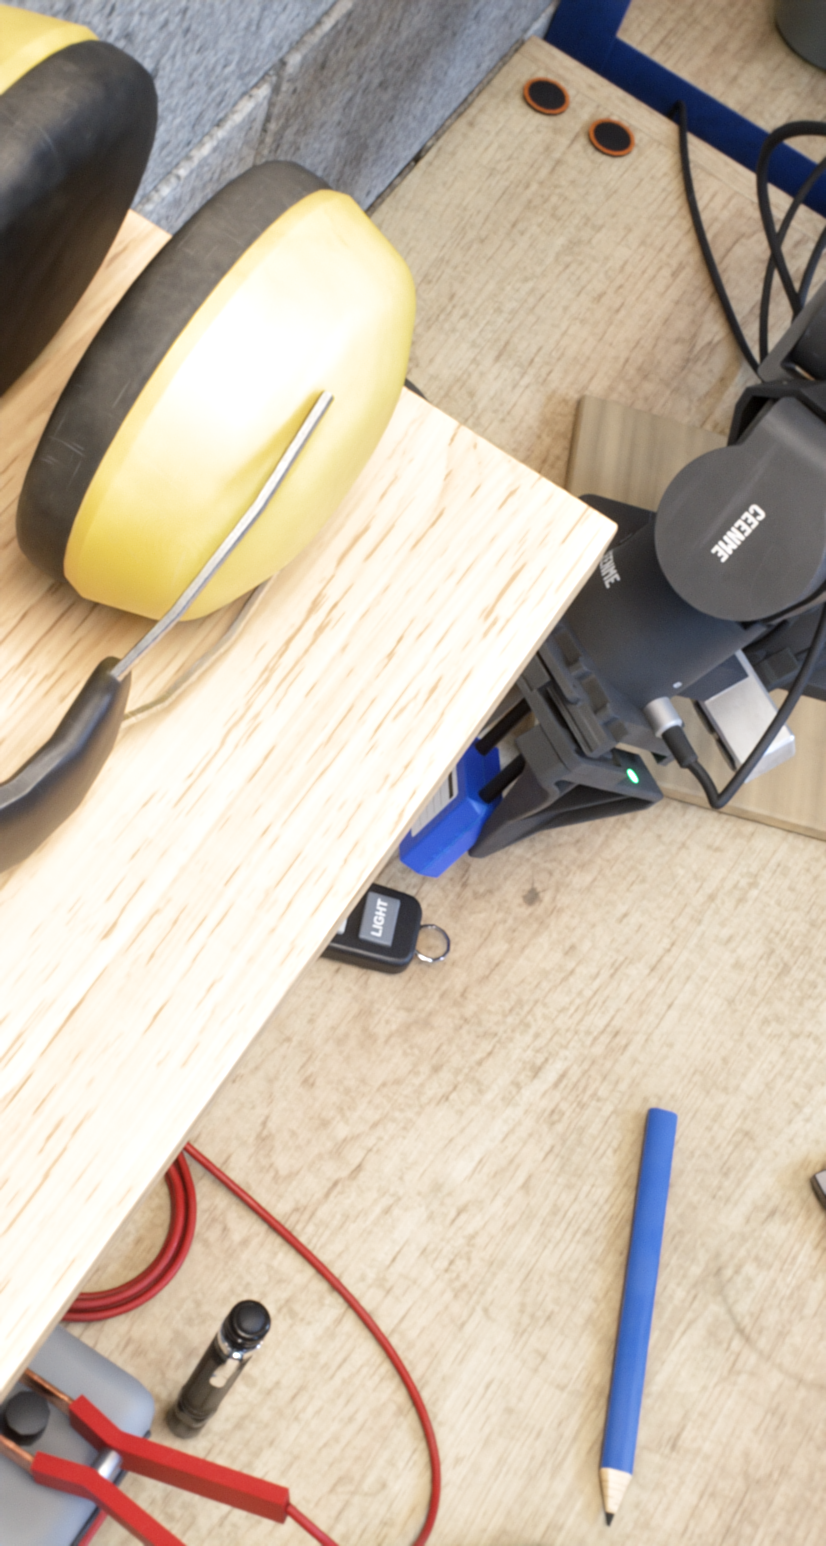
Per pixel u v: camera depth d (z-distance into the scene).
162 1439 0.910
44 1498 0.806
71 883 0.492
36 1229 0.457
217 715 0.519
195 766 0.512
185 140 0.887
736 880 1.087
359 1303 0.950
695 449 1.185
